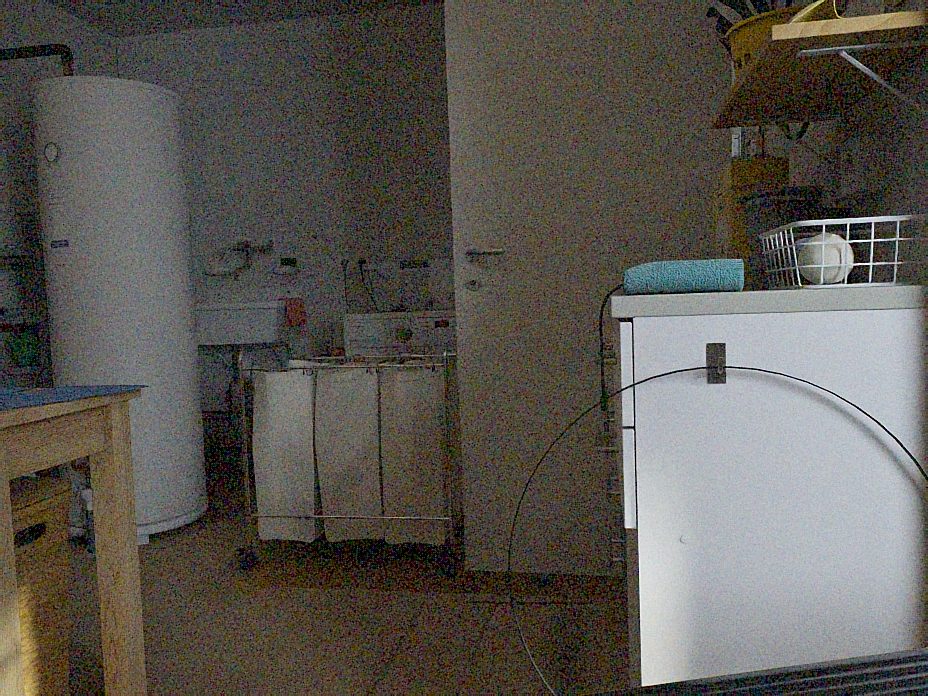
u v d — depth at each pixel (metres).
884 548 0.932
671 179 2.261
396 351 3.439
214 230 4.256
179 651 1.993
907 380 0.913
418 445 2.431
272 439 2.523
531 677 1.787
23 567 1.437
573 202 2.325
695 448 0.963
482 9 2.338
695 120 2.235
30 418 1.313
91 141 2.782
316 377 2.589
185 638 2.069
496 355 2.409
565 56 2.297
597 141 2.296
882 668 0.523
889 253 1.124
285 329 4.040
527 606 2.196
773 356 0.938
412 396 2.402
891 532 0.929
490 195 2.375
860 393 0.923
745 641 0.969
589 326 2.342
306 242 4.165
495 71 2.344
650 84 2.253
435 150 4.001
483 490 2.451
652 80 2.251
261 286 4.231
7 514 1.284
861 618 0.942
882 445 0.923
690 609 0.979
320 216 4.140
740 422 0.951
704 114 2.228
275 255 4.203
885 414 0.920
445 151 3.992
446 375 2.393
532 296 2.372
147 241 2.882
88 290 2.815
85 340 2.830
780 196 1.227
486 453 2.440
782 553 0.953
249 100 4.163
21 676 1.308
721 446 0.957
